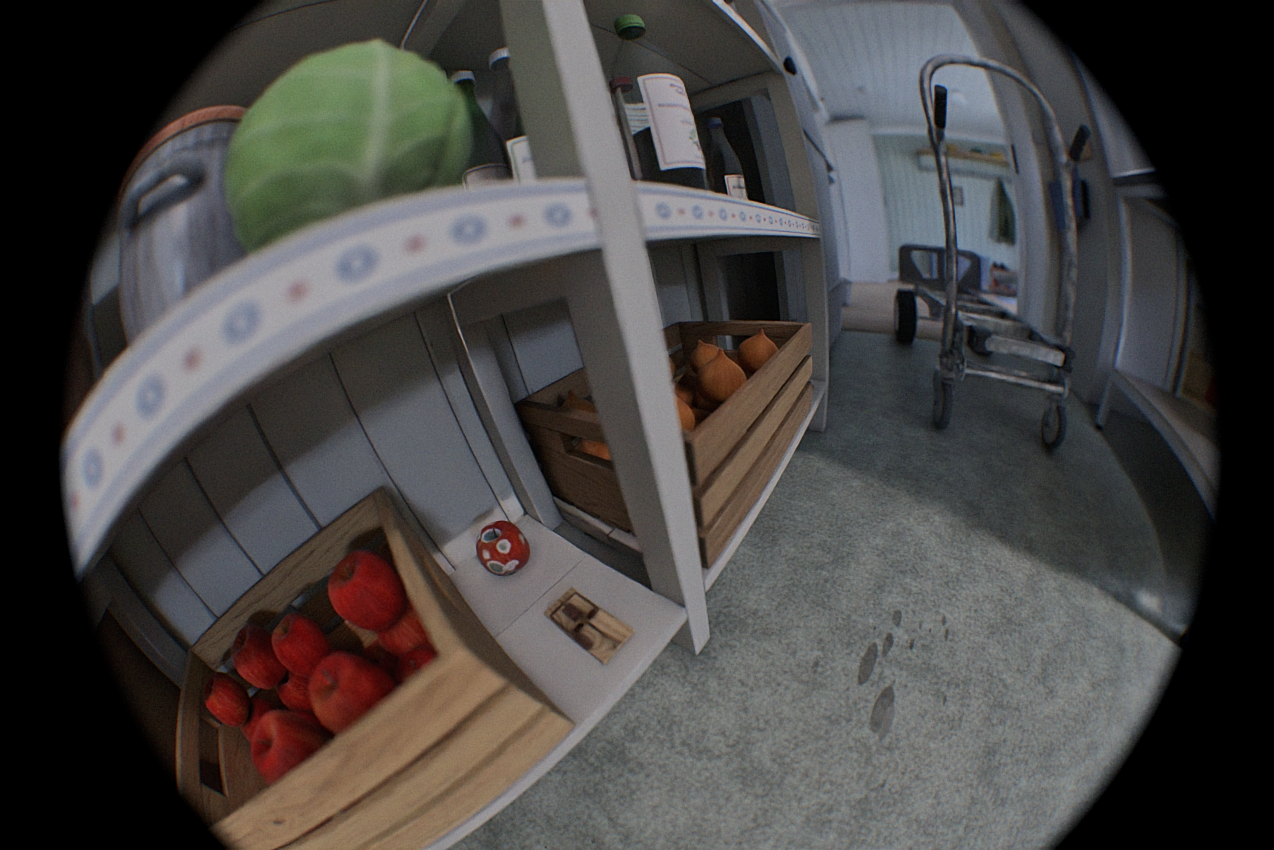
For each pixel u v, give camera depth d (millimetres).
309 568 235
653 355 199
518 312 443
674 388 615
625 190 153
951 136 1557
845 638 336
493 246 110
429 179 108
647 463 225
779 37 581
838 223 2773
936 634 279
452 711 125
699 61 331
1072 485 301
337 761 64
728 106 747
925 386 823
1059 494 312
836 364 1097
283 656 132
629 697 343
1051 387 356
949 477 498
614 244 157
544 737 185
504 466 450
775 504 591
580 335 201
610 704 241
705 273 736
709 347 541
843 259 2975
